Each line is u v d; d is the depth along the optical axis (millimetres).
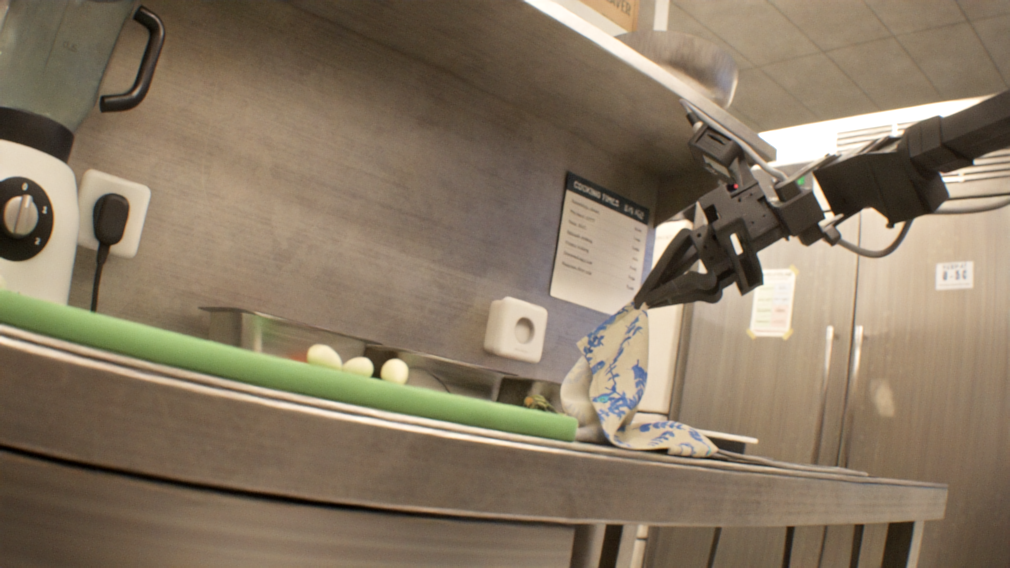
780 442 2193
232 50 909
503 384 998
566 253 1232
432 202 1086
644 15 2589
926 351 1876
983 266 1782
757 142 1156
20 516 257
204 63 887
